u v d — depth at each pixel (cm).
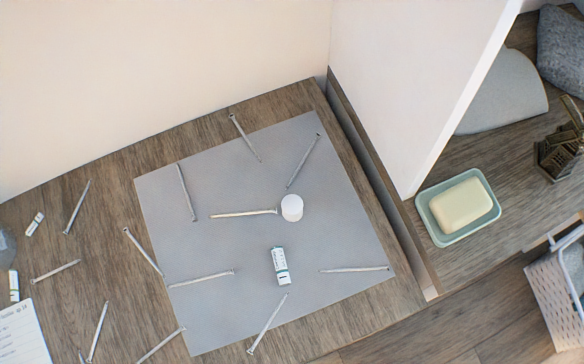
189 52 51.2
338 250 55.6
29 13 34.9
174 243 56.3
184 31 47.7
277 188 59.0
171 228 57.1
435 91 37.7
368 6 43.6
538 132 59.9
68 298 53.6
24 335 50.5
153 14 43.4
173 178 59.8
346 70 58.1
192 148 62.0
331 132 62.5
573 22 63.1
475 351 128.1
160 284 54.6
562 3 71.3
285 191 58.8
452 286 51.7
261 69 60.0
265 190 58.9
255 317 52.5
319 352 51.1
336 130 62.6
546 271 123.3
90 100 50.5
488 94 61.3
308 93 65.0
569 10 71.0
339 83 63.1
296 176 59.6
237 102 64.8
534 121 60.6
